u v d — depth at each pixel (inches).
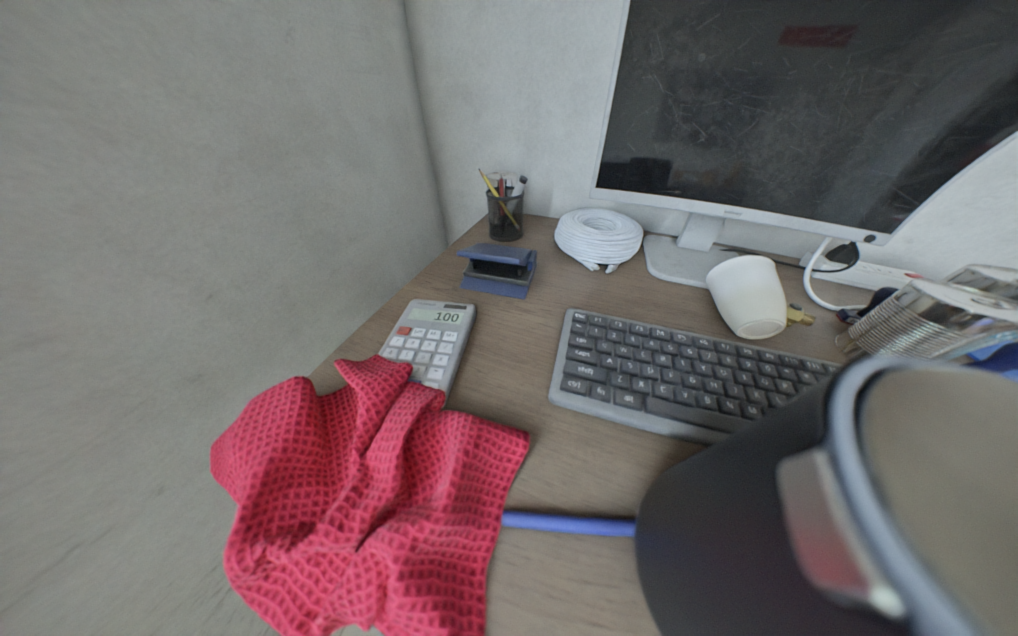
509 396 9.62
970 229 13.04
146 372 8.91
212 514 11.94
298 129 12.77
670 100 11.44
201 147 9.16
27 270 6.26
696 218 16.61
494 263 15.93
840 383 2.40
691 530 3.48
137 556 9.35
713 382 8.93
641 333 10.87
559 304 13.87
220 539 12.43
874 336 9.37
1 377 6.31
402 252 23.94
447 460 7.28
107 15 6.50
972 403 2.05
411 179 22.68
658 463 7.62
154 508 9.63
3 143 5.78
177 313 9.65
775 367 9.34
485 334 12.18
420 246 26.41
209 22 8.22
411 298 14.44
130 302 8.16
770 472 2.52
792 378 8.82
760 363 9.41
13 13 5.71
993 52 7.26
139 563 9.44
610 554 5.94
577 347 10.65
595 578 5.58
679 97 11.24
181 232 9.25
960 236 13.38
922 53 7.59
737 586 2.42
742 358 9.64
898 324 8.60
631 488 7.12
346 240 17.75
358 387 7.93
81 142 6.53
